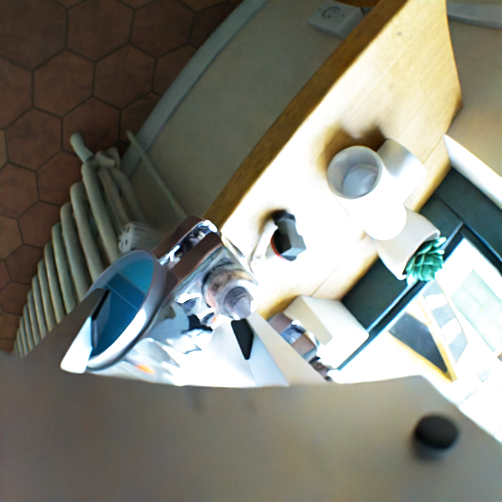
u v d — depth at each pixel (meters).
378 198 0.267
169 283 0.125
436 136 0.361
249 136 0.589
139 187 0.785
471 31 0.352
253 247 0.310
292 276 0.388
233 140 0.612
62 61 0.581
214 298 0.114
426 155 0.377
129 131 0.809
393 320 0.494
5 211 0.734
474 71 0.345
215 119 0.659
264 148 0.257
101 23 0.569
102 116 0.746
